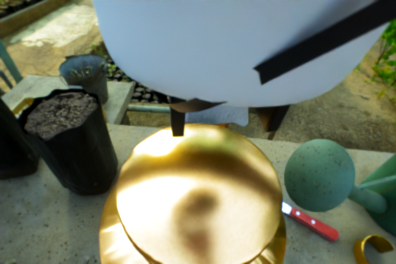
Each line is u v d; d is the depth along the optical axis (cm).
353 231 38.1
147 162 13.3
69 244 32.0
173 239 10.6
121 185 12.6
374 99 222.9
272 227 11.8
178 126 7.1
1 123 31.1
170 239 10.6
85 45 235.3
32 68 196.8
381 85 247.7
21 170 37.0
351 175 20.1
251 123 173.9
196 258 10.2
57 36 246.8
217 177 12.5
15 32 244.0
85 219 35.0
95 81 105.2
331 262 34.1
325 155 22.3
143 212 11.3
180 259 10.2
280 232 17.1
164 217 11.1
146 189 12.0
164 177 12.4
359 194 29.2
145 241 10.6
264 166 14.3
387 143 176.2
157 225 10.9
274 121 7.6
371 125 190.9
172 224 10.9
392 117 203.4
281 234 17.1
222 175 12.6
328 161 21.8
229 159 13.6
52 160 28.7
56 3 308.3
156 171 12.7
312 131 175.8
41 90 123.8
